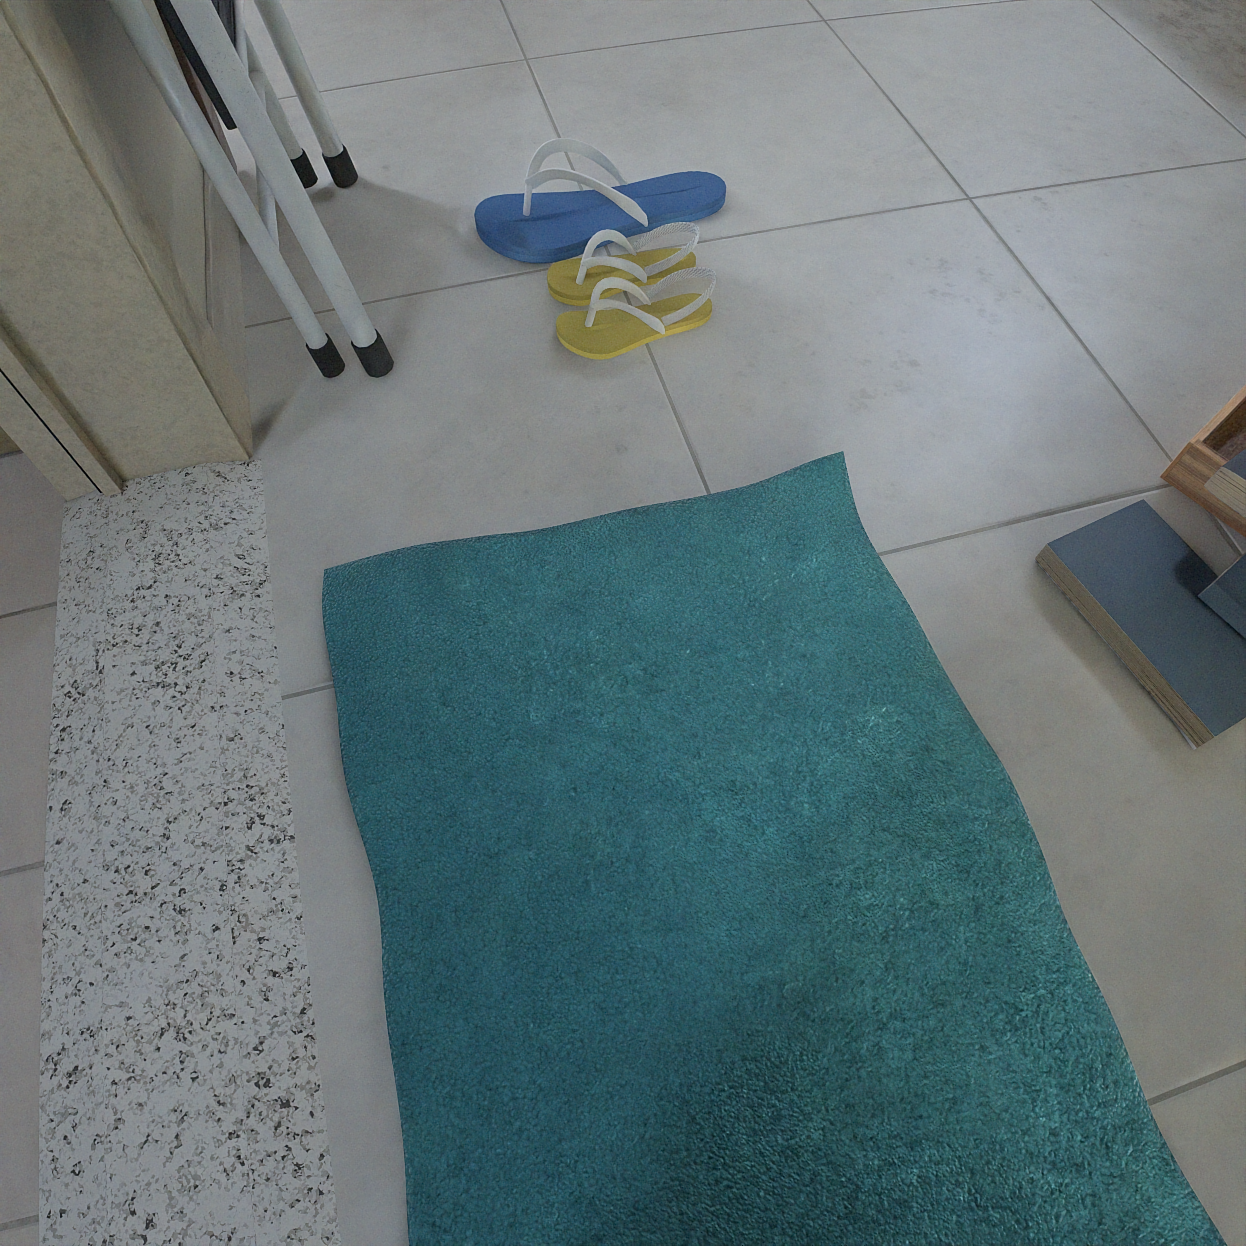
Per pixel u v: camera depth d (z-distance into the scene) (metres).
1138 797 0.565
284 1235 0.438
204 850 0.537
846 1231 0.441
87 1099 0.468
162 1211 0.440
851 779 0.566
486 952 0.509
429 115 0.958
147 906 0.519
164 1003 0.492
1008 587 0.647
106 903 0.520
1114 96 0.993
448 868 0.535
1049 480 0.698
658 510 0.668
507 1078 0.478
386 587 0.633
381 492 0.689
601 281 0.747
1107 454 0.712
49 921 0.522
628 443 0.715
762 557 0.650
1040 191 0.894
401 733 0.578
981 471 0.702
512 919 0.520
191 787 0.557
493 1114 0.468
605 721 0.584
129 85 0.599
